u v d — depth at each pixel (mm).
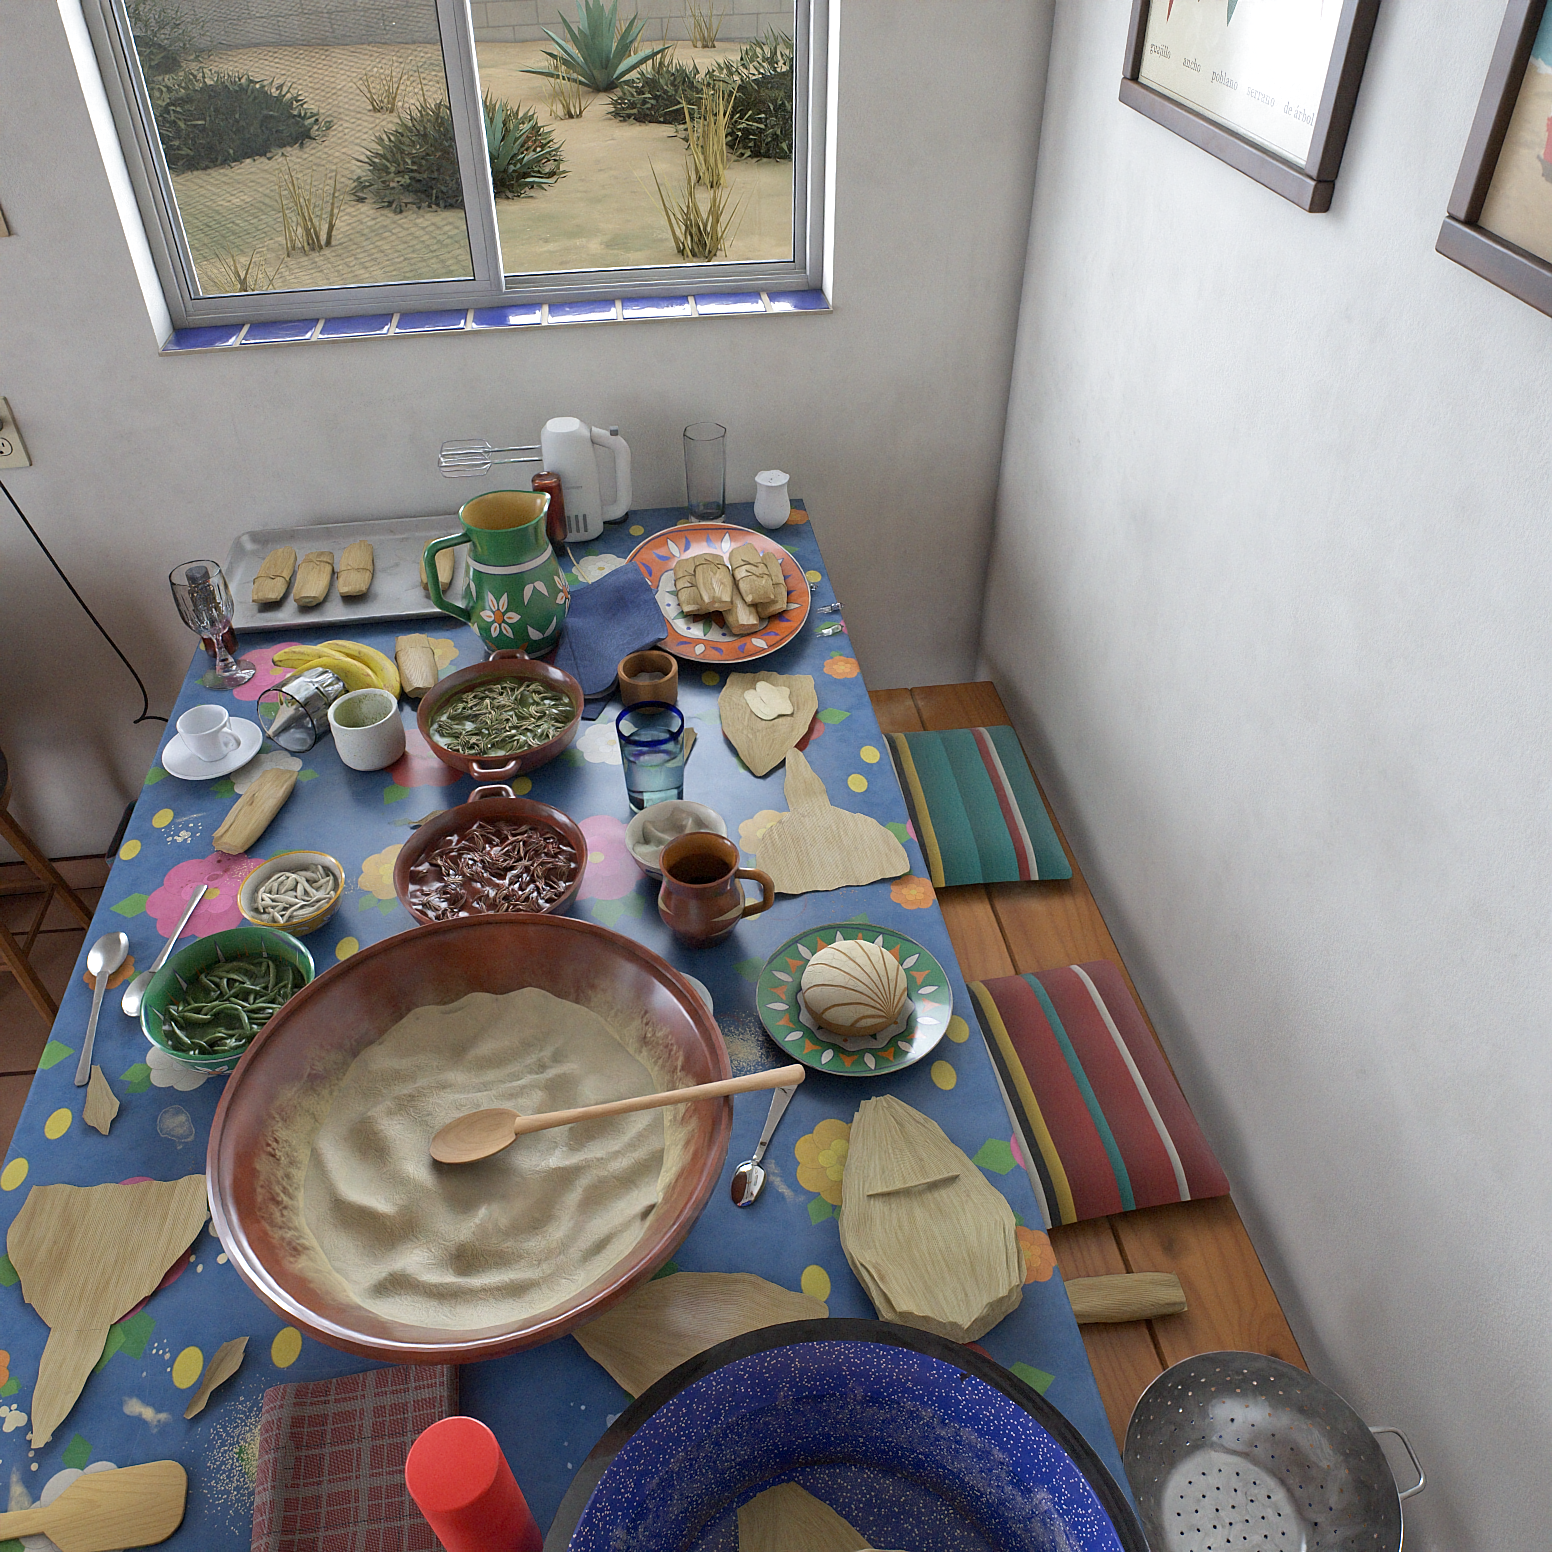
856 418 1961
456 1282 895
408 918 1276
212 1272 972
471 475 1800
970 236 1795
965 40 1619
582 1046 1073
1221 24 1172
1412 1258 1065
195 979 1165
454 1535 690
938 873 1718
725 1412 822
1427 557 968
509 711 1482
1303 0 1030
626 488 1860
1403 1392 1090
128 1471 847
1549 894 863
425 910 1223
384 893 1303
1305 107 1049
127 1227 999
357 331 1770
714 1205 1022
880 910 1283
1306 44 1034
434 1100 1029
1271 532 1206
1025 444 1916
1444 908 986
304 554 1854
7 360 1711
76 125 1532
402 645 1618
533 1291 902
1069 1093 1414
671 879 1178
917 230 1779
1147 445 1473
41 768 2176
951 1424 822
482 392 1848
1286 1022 1263
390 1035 1072
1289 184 1071
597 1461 767
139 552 1935
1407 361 966
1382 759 1056
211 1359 917
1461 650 937
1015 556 2019
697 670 1616
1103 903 1763
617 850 1354
